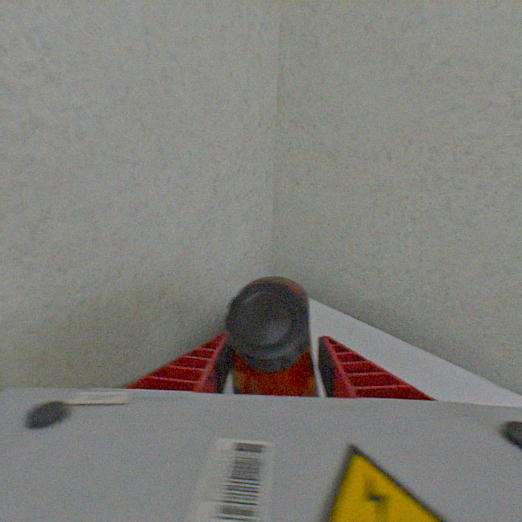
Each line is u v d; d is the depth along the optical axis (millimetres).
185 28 243
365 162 361
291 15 323
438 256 372
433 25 266
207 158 319
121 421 56
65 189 213
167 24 230
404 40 282
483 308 376
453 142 302
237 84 314
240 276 480
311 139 384
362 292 471
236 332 111
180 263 347
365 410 59
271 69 351
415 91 297
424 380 347
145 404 61
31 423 54
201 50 263
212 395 64
